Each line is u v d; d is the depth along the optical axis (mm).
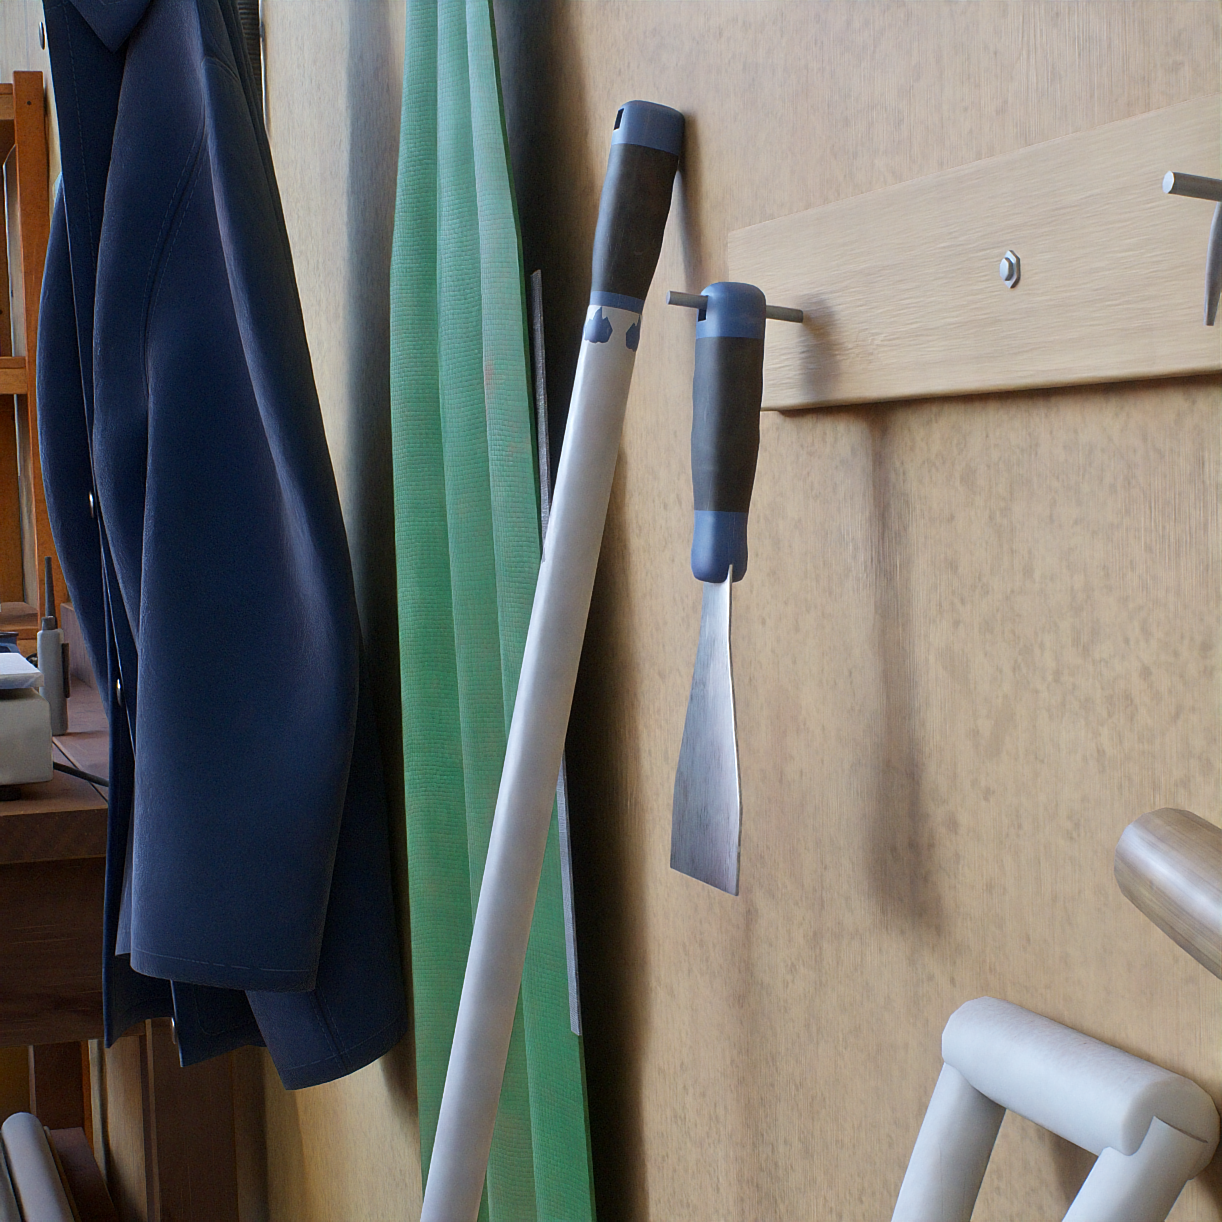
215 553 1735
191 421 1742
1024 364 790
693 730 980
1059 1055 774
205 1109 2419
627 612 1260
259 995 1781
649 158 1131
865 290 906
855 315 916
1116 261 731
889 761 955
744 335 944
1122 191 725
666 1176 1245
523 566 1281
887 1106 973
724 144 1093
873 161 941
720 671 954
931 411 903
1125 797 781
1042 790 835
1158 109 706
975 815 885
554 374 1363
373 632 1853
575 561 1132
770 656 1070
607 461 1136
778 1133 1090
